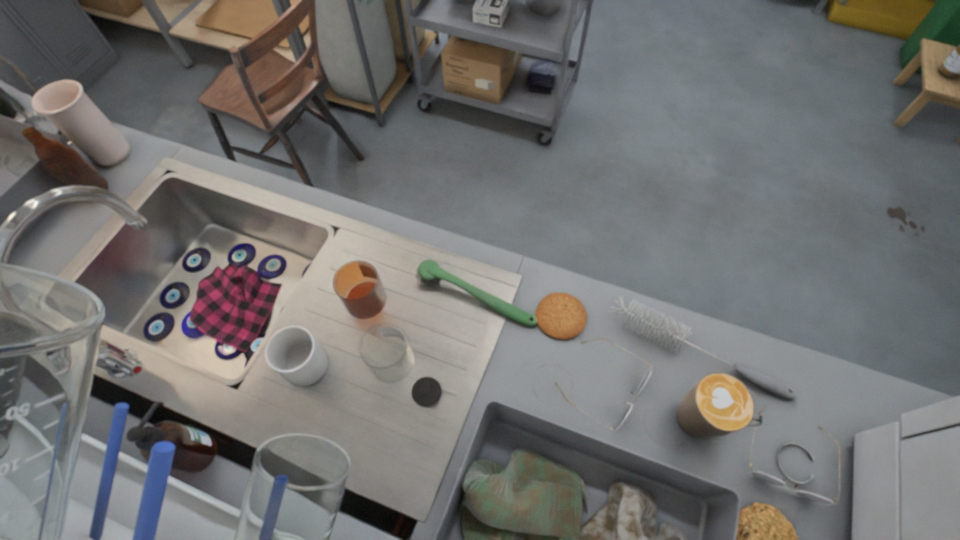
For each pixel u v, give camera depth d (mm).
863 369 860
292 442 795
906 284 1956
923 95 2225
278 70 1915
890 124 2395
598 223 2096
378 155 2280
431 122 2384
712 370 859
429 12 2005
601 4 2857
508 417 777
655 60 2615
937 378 1766
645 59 2619
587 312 913
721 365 864
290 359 854
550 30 1949
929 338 1842
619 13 2816
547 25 1965
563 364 864
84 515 414
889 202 2158
